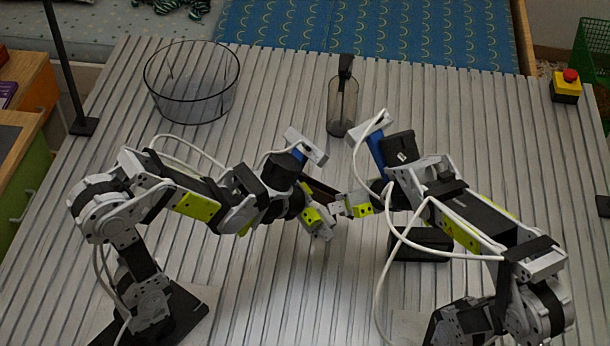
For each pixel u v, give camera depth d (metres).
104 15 2.196
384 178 1.114
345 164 1.519
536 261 0.804
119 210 0.886
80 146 1.533
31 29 2.141
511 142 1.603
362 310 1.261
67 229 1.367
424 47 2.104
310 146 1.127
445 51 2.094
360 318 1.249
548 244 0.823
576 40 2.783
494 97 1.715
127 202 0.892
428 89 1.709
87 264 1.312
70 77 1.445
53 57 2.163
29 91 1.996
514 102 1.687
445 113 1.650
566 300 0.815
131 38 1.821
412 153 1.053
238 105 1.644
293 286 1.293
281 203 1.161
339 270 1.336
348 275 1.315
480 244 0.874
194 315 1.214
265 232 1.381
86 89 2.228
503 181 1.508
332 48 2.082
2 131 1.577
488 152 1.564
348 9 2.236
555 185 1.511
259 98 1.682
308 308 1.261
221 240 1.378
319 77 1.727
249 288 1.287
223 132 1.595
